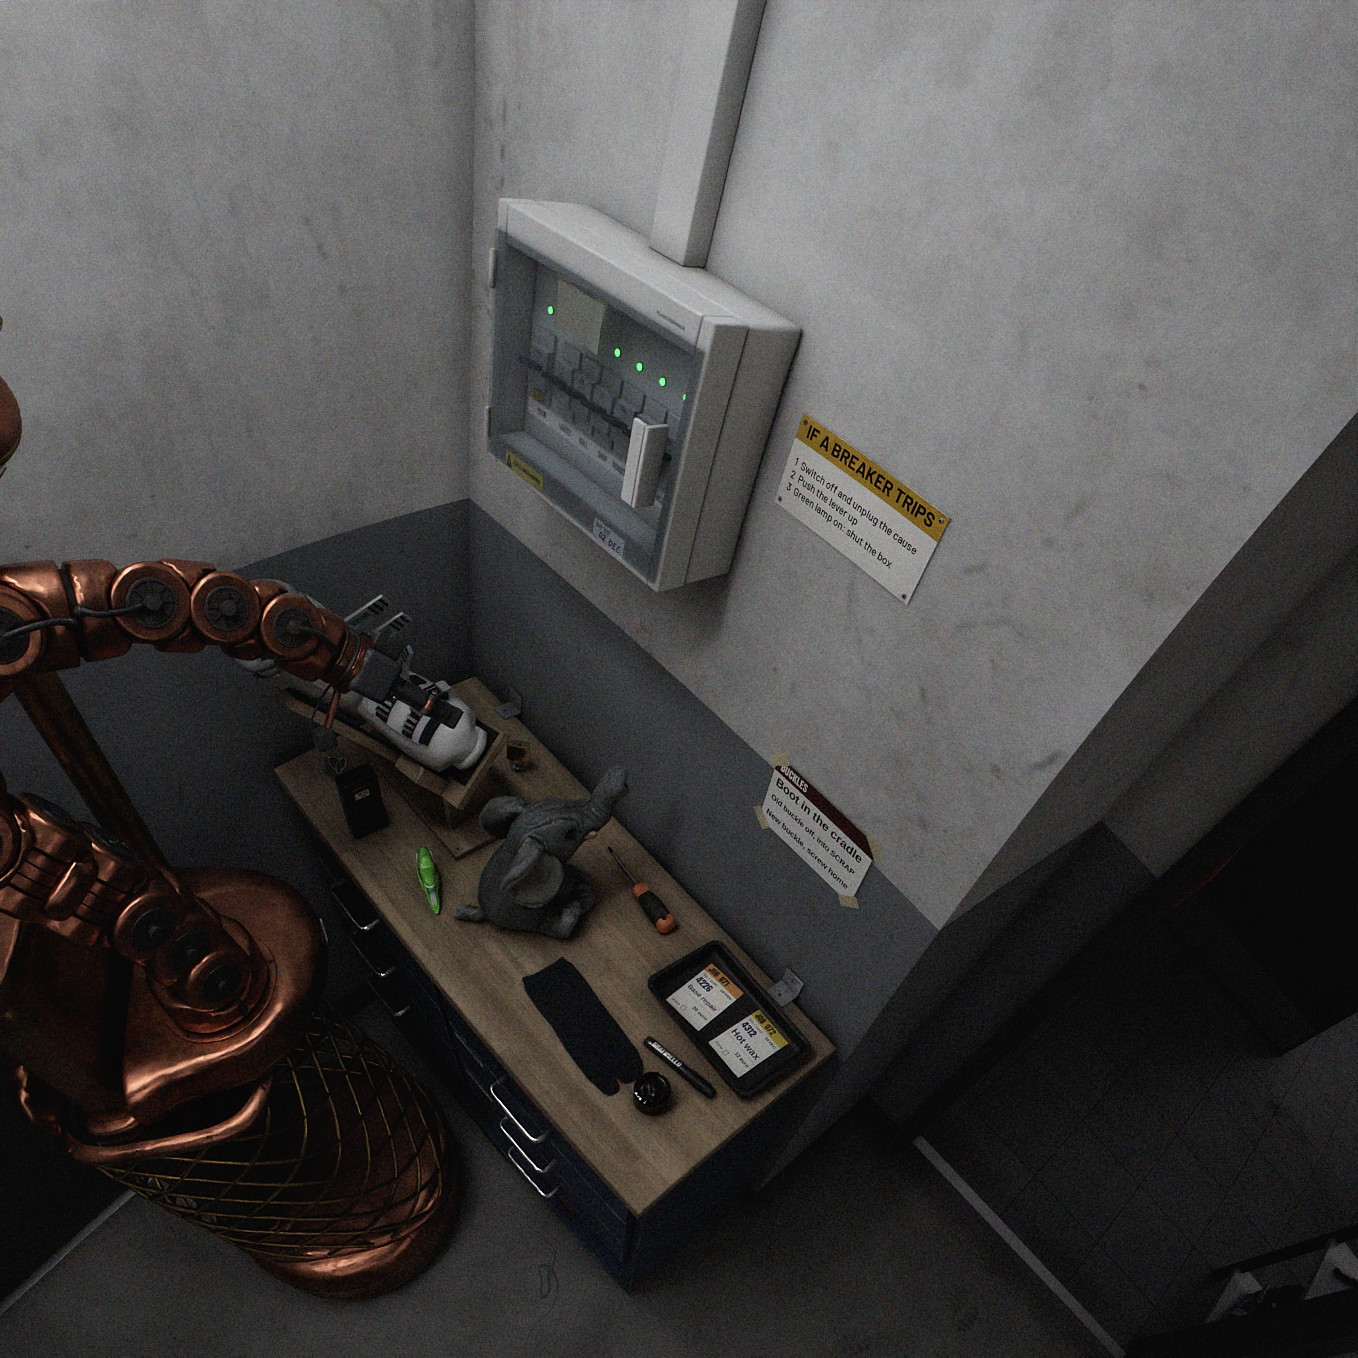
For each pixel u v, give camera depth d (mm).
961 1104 2407
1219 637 653
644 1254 1468
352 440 642
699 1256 1944
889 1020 1286
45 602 334
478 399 702
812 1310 2029
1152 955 3006
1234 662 808
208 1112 1014
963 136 305
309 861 1213
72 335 331
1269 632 787
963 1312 2208
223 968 725
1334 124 218
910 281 408
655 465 546
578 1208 1397
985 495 530
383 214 432
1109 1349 2374
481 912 1023
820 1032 1242
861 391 504
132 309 351
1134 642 560
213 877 831
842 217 384
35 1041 582
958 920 989
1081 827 1083
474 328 615
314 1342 1482
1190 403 392
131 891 562
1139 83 241
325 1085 1063
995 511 537
